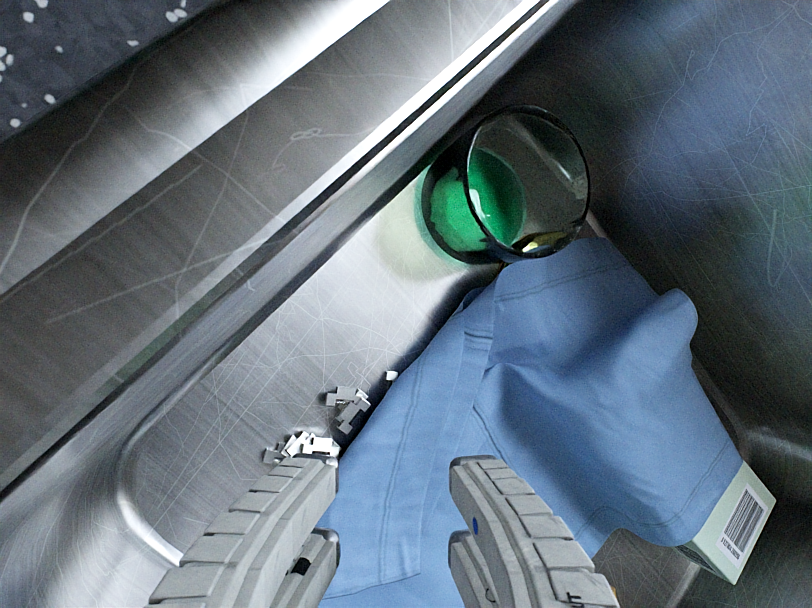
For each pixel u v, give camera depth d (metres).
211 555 0.107
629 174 0.282
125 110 0.068
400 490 0.251
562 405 0.260
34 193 0.064
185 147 0.072
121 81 0.068
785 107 0.203
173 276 0.072
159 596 0.094
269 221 0.077
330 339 0.255
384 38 0.085
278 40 0.077
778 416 0.350
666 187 0.271
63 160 0.065
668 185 0.269
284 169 0.078
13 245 0.063
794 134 0.208
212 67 0.072
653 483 0.281
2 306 0.063
